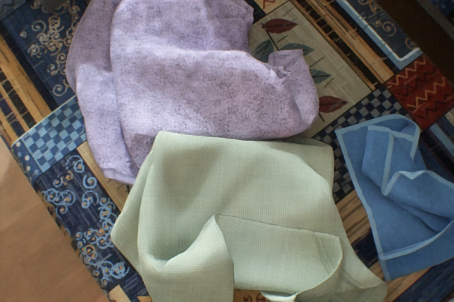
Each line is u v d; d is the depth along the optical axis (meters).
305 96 0.549
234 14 0.579
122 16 0.569
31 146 0.571
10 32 0.605
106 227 0.545
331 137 0.565
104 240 0.543
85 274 0.977
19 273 0.978
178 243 0.518
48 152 0.568
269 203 0.520
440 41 0.776
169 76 0.544
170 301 0.518
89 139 0.551
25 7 0.612
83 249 0.543
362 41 0.597
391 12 0.789
